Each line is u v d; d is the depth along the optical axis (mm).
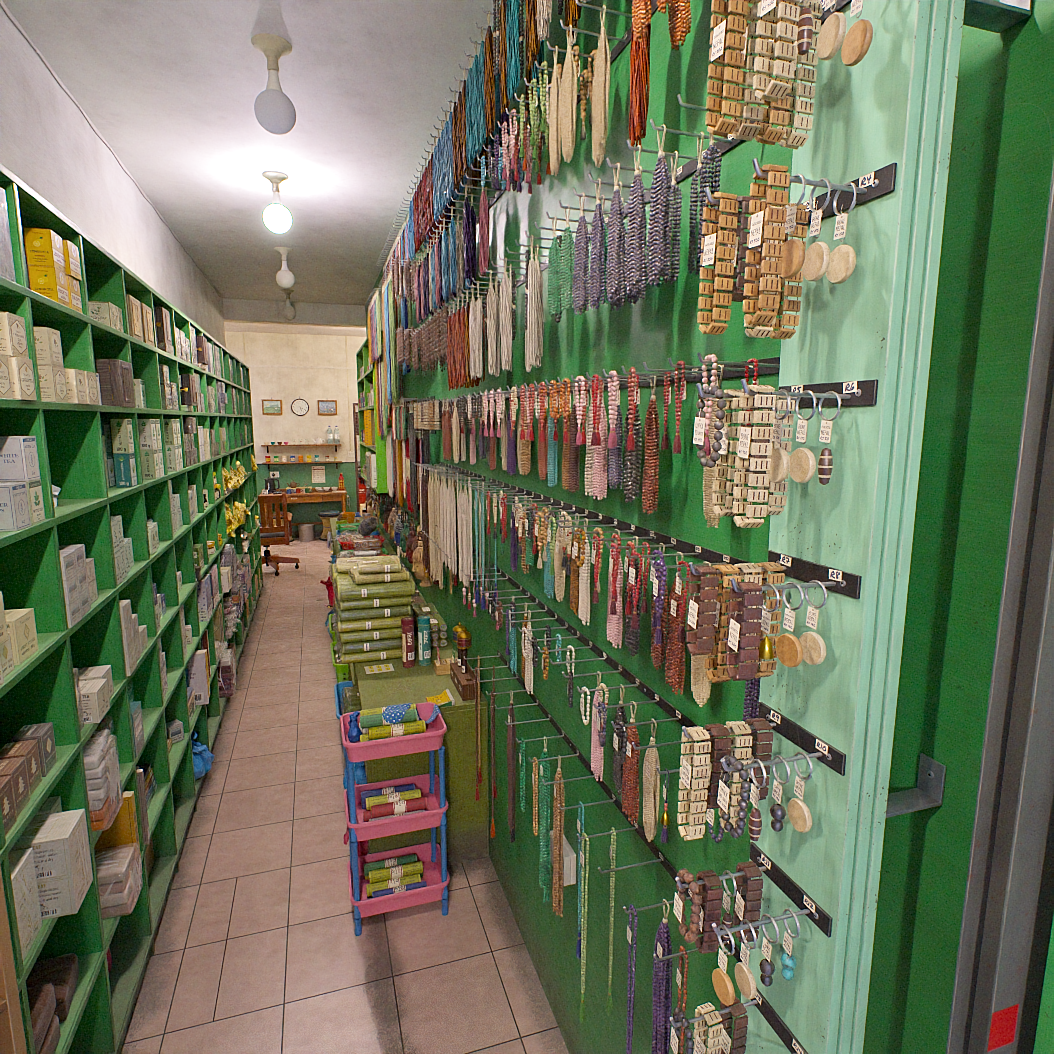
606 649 1528
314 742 3777
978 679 660
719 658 673
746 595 586
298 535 10352
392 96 2625
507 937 2355
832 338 624
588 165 1492
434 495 2971
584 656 1659
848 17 588
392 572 3100
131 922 2233
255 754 3641
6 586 1589
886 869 782
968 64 639
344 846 2856
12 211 1481
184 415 3627
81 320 1878
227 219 4238
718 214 623
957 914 695
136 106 2711
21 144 2112
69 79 2496
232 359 5650
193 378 3419
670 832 1280
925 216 556
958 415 667
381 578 3035
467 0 2024
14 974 853
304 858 2778
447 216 2670
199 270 5536
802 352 663
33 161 2200
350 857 2542
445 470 2975
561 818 1719
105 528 2027
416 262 3093
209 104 2693
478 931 2382
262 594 6978
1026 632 573
